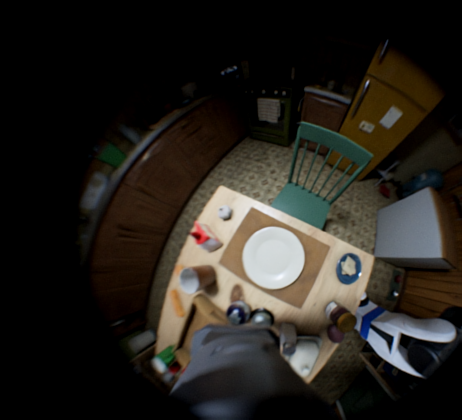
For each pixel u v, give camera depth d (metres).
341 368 0.600
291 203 0.684
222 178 1.259
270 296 0.276
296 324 0.251
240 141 1.475
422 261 0.504
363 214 1.192
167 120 0.388
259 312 0.245
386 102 0.360
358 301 0.272
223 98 0.688
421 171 0.870
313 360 0.166
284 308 0.267
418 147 0.669
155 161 0.503
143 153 0.371
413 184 0.973
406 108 0.295
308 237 0.329
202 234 0.253
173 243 0.983
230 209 0.329
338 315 0.216
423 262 0.509
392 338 0.138
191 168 0.918
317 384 0.520
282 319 0.256
